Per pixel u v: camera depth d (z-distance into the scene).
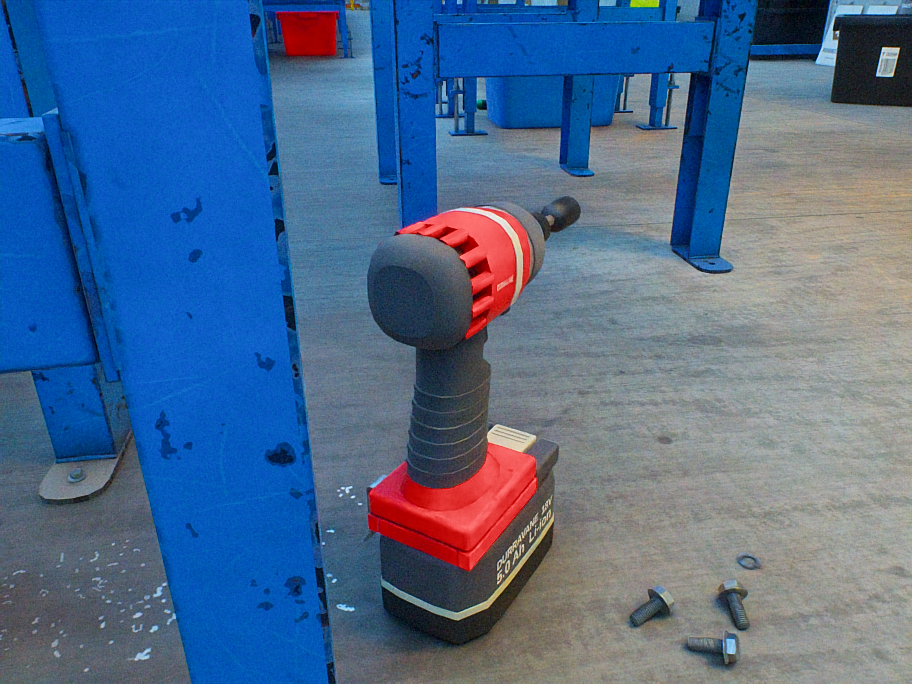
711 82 0.928
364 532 0.511
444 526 0.386
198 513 0.214
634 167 1.604
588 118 1.523
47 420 0.568
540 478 0.458
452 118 2.276
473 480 0.401
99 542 0.503
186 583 0.223
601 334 0.810
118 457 0.588
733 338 0.798
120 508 0.537
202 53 0.164
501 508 0.408
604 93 2.068
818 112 2.348
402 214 0.938
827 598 0.453
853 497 0.544
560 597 0.455
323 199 1.363
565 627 0.433
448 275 0.326
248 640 0.238
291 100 2.705
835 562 0.481
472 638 0.426
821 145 1.828
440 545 0.393
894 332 0.810
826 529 0.511
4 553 0.494
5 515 0.530
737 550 0.492
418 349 0.379
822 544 0.497
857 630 0.430
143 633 0.431
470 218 0.362
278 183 0.179
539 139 1.929
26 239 0.174
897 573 0.472
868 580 0.466
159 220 0.177
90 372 0.556
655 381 0.710
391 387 0.702
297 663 0.247
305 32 4.756
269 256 0.187
